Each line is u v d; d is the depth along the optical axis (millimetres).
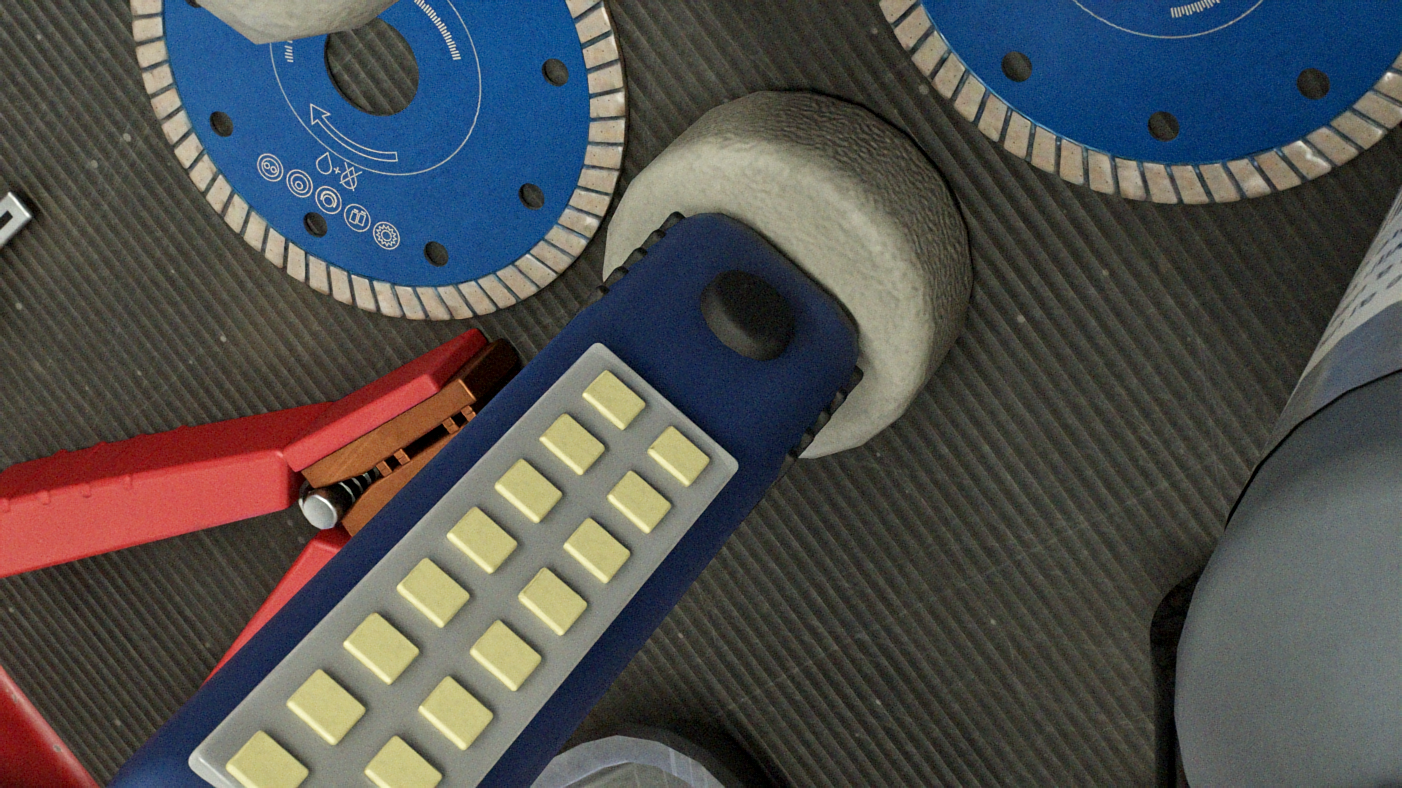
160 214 632
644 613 451
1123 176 528
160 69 610
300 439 614
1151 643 529
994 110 533
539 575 433
